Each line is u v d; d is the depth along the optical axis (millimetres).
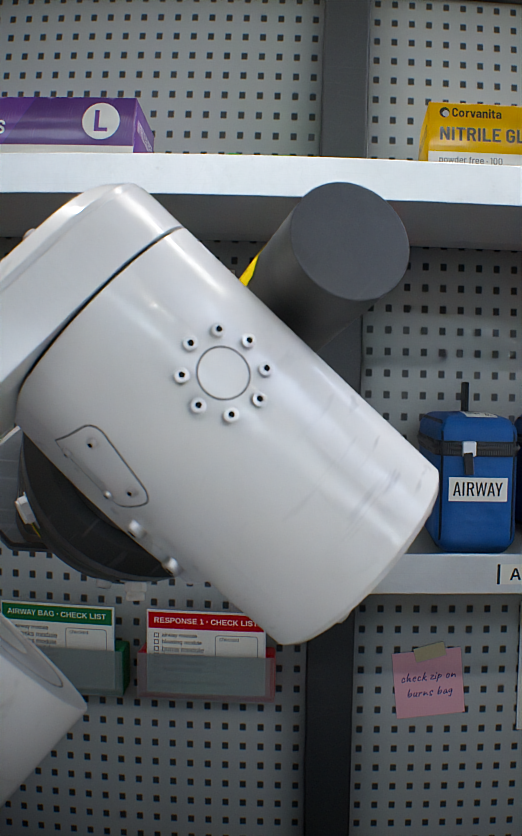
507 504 731
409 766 925
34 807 901
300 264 223
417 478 223
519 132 745
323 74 913
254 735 918
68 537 262
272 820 915
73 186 690
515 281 954
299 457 208
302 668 924
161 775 911
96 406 203
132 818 907
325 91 911
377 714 926
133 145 744
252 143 946
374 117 954
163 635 880
